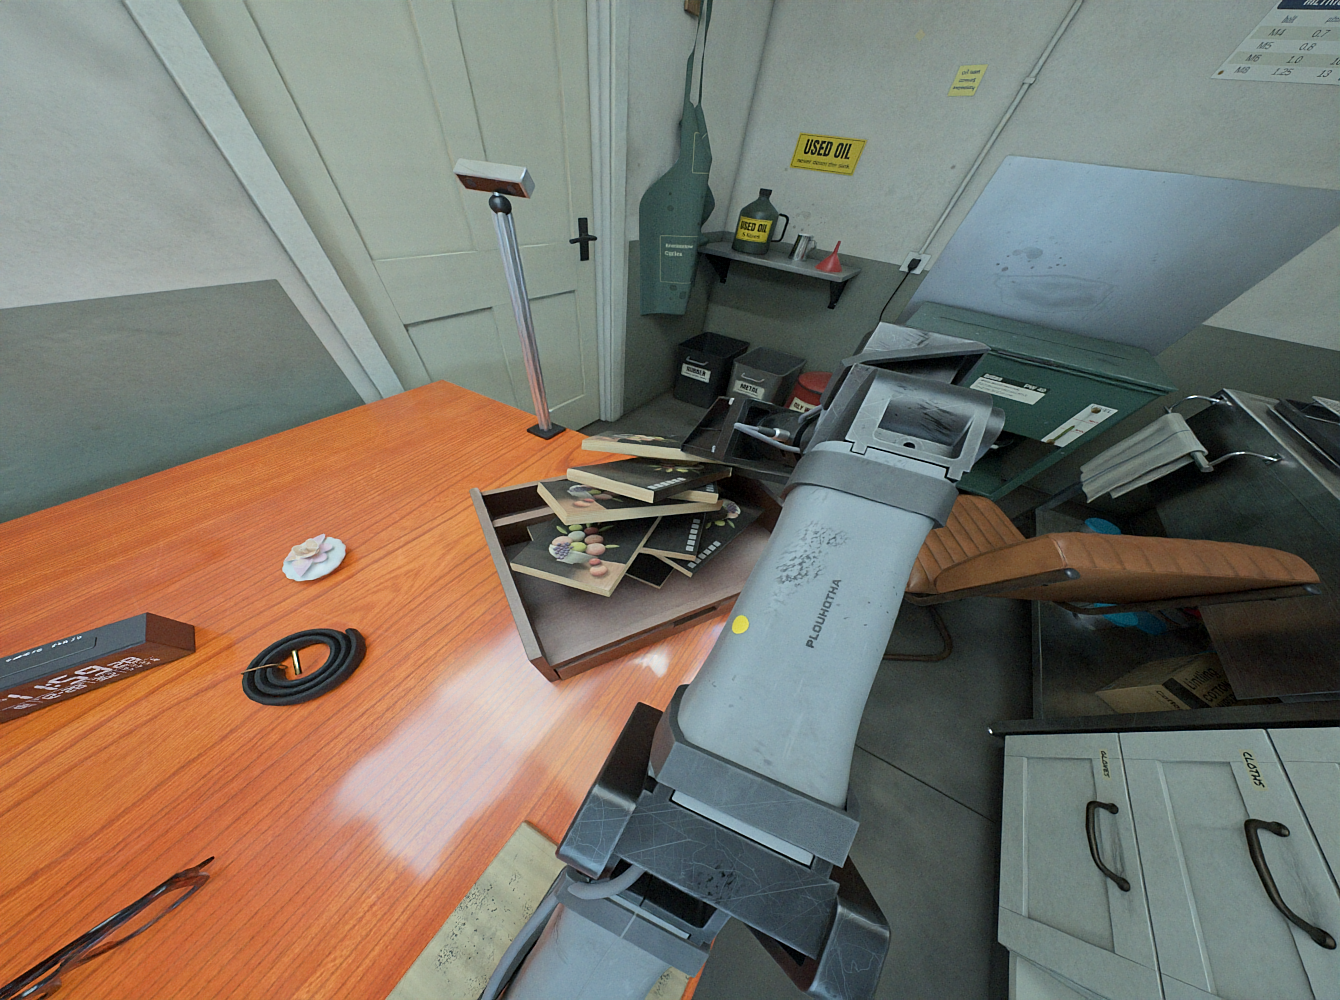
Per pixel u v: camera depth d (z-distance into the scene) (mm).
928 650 1259
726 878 105
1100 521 1453
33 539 552
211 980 294
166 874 331
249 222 680
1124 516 1905
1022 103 1196
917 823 916
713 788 112
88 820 350
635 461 465
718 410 365
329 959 307
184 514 610
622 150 1158
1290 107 1002
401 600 539
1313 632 625
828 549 147
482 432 852
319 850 351
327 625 503
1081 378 1203
